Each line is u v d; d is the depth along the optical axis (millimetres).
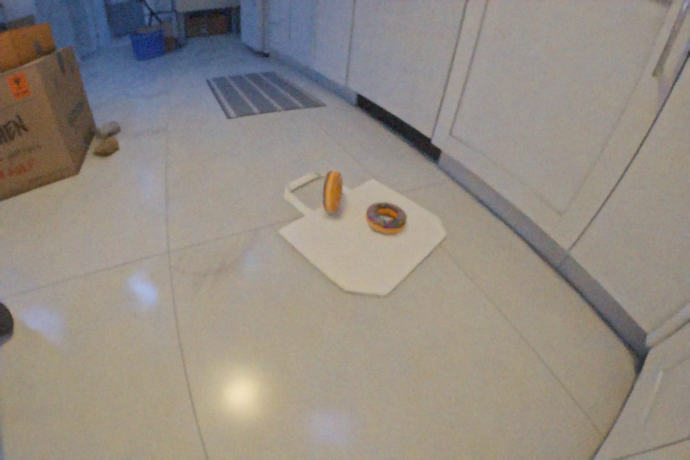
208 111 1215
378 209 713
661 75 289
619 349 470
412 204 787
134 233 620
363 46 1063
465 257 664
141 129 1056
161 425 336
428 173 943
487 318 537
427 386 430
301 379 427
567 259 620
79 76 862
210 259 591
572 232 540
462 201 841
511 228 767
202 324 477
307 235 661
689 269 310
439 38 727
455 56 700
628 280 429
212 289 536
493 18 560
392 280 585
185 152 921
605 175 443
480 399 411
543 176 586
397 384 432
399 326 515
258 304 524
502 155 677
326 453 344
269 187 801
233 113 1196
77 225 614
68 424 293
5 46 447
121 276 524
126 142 965
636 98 344
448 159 935
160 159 879
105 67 2184
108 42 3722
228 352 446
